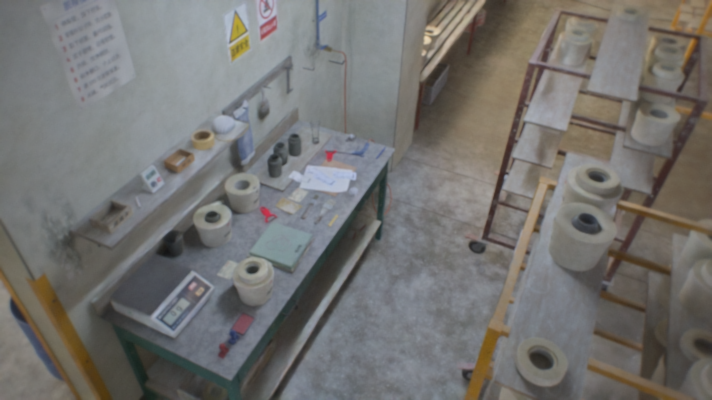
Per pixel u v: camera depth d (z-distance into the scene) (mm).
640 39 3064
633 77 2743
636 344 2459
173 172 2455
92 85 2064
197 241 2825
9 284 2247
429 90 5255
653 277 2413
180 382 2789
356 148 3458
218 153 2581
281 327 3154
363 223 3809
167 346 2361
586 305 1678
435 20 5581
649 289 2362
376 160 3371
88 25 1967
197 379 2890
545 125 2846
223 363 2307
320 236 2873
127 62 2185
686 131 2738
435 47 5135
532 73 2900
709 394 1578
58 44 1882
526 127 3262
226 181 2962
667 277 2231
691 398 1477
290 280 2648
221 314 2491
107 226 2132
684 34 3173
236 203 2939
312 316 3216
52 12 1826
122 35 2121
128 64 2193
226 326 2443
